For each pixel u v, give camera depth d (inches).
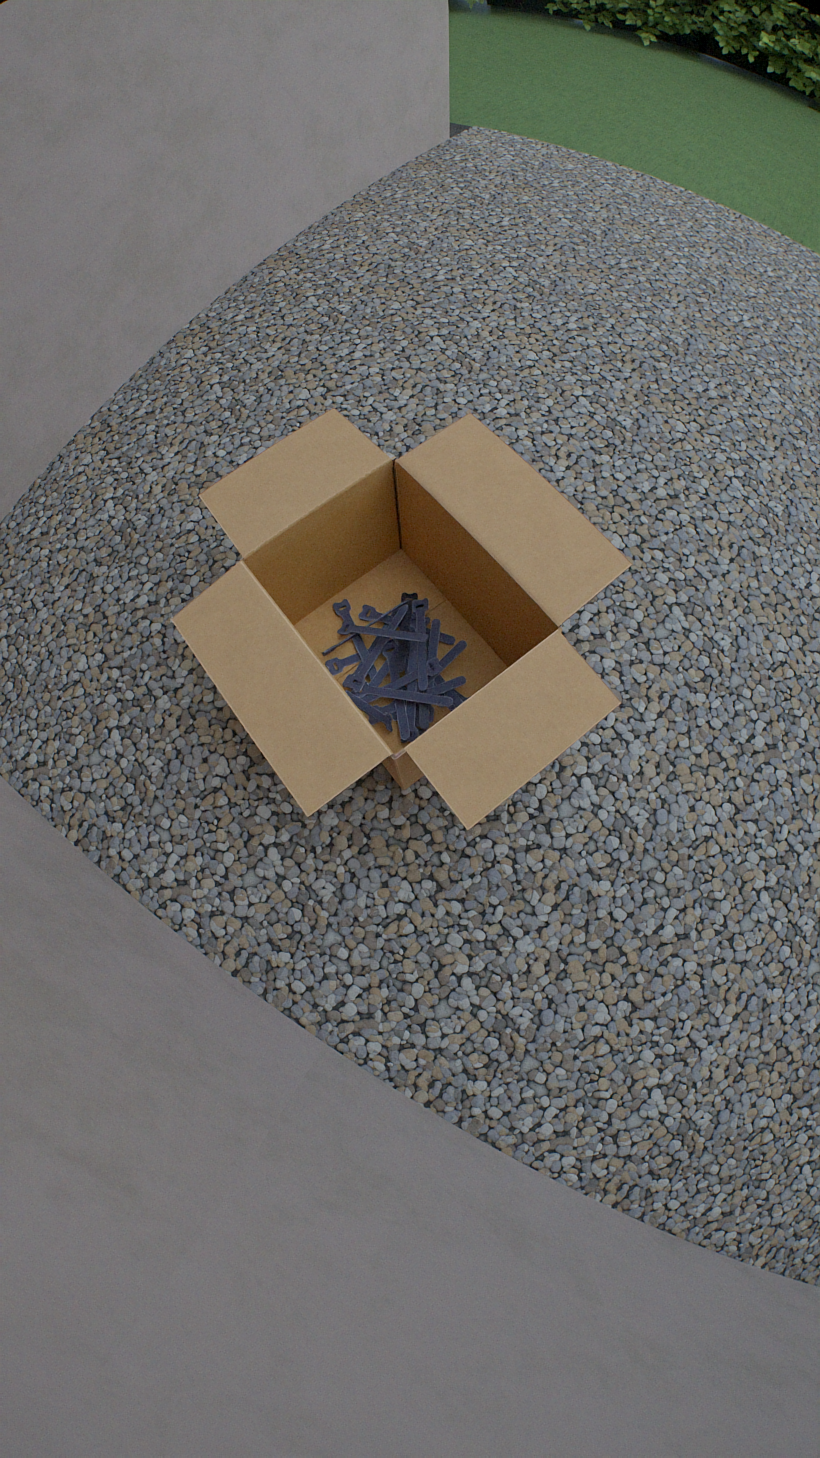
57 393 34.84
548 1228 19.69
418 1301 11.91
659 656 31.71
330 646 32.54
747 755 30.08
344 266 41.60
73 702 33.10
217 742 31.95
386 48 31.80
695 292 39.46
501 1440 7.32
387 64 33.65
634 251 41.08
